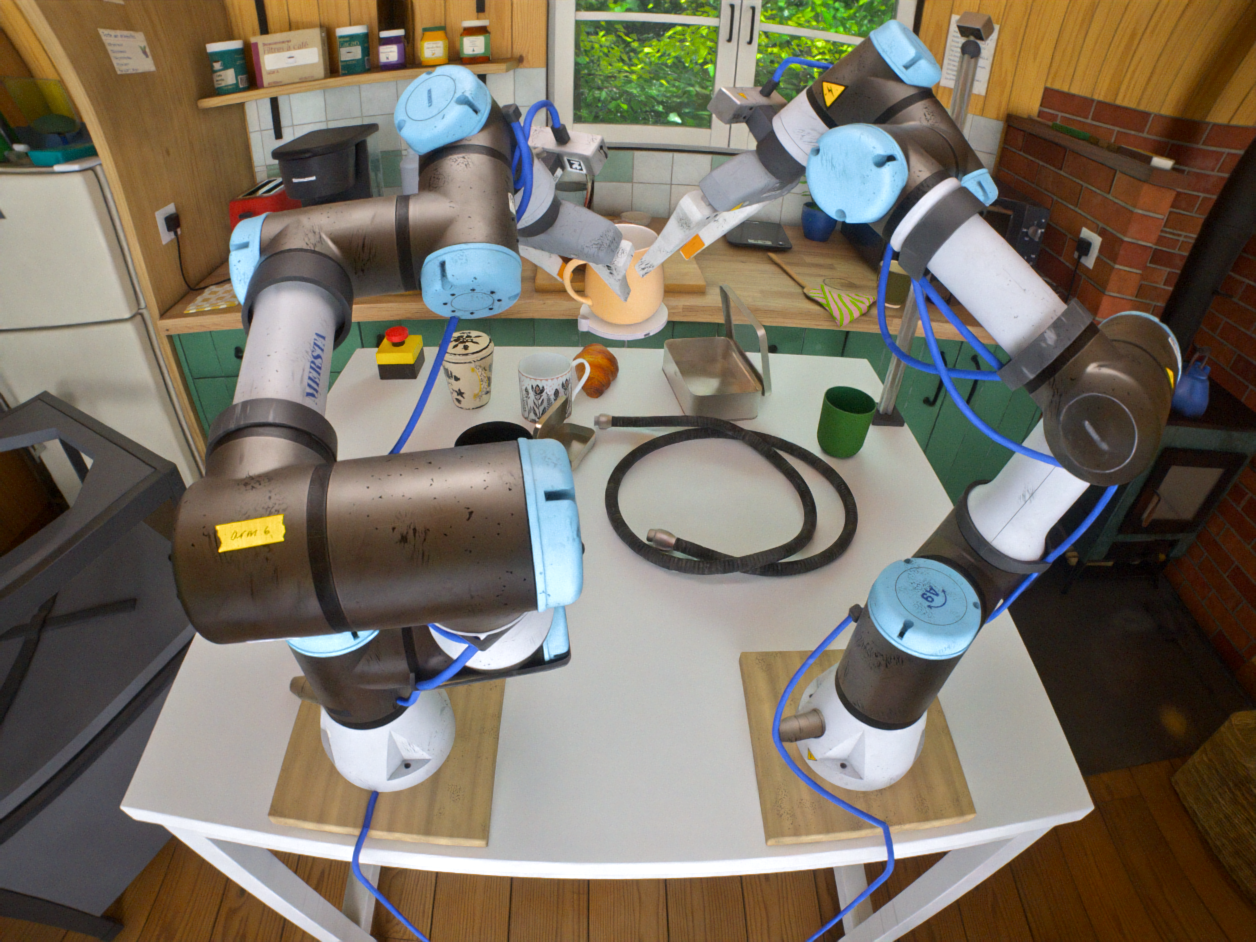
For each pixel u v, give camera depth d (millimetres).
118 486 948
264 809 520
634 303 691
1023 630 1826
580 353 1098
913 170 349
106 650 1036
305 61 1280
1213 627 1761
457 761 565
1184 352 1596
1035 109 1526
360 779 520
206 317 1257
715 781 581
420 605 251
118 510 904
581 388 1097
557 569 257
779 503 891
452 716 583
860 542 838
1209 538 1801
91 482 952
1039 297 333
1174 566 1970
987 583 508
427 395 468
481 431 852
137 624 1094
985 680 670
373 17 1361
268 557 230
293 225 340
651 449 954
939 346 1419
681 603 749
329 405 1036
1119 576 1924
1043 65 1439
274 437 264
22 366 1253
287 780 529
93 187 1031
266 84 1303
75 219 1045
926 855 1308
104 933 1015
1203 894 1180
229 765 548
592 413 1040
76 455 1297
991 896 1215
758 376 1070
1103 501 439
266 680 630
